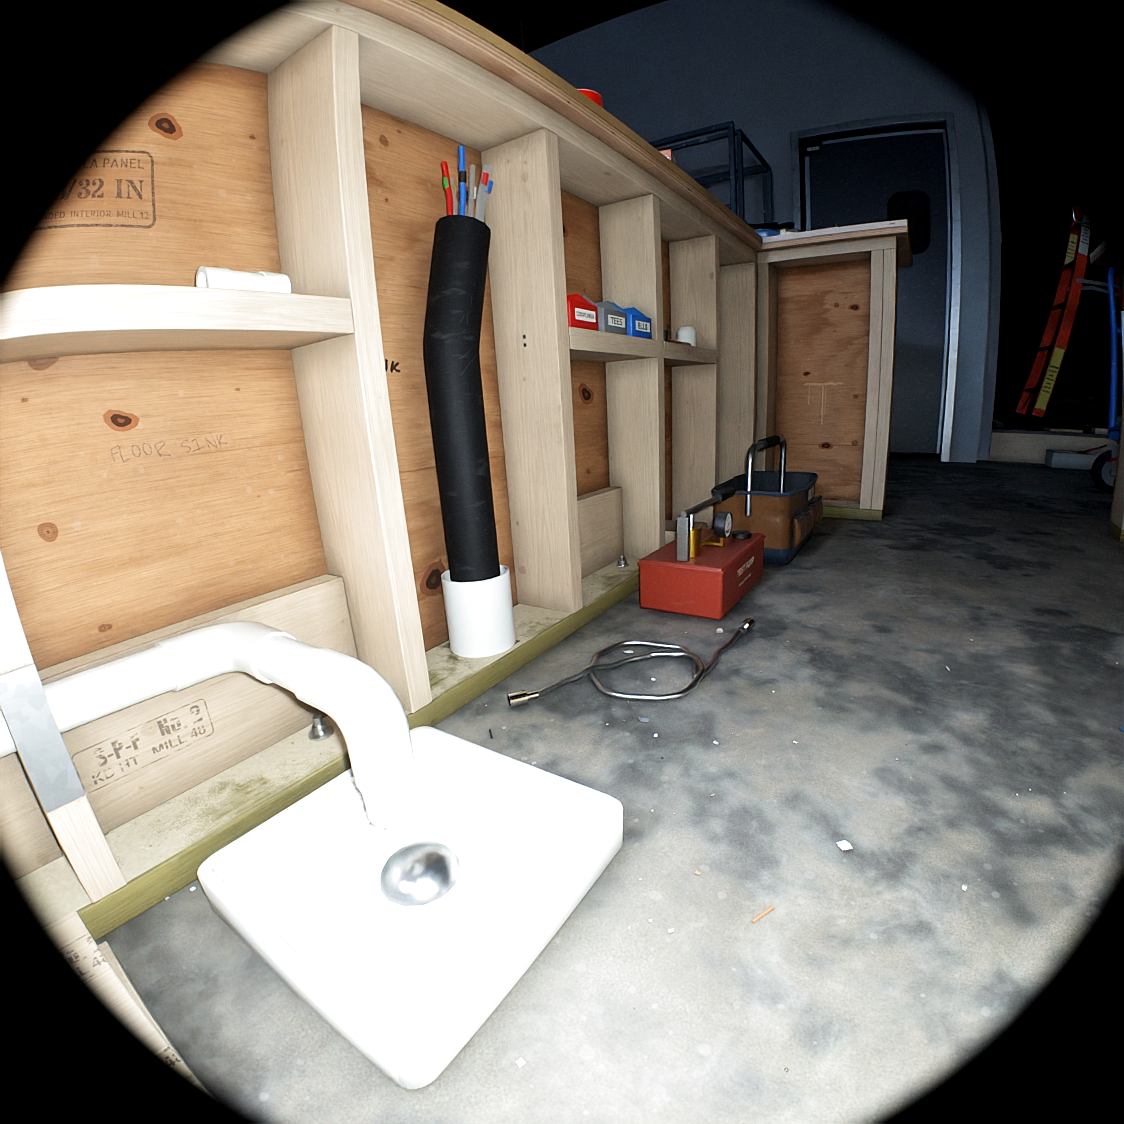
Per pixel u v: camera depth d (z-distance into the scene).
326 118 0.537
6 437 0.435
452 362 0.779
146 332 0.437
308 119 0.552
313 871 0.464
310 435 0.696
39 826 0.453
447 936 0.444
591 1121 0.303
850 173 3.134
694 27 3.264
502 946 0.387
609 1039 0.358
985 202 2.744
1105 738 0.610
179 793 0.580
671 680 0.864
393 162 0.753
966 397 3.122
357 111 0.549
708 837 0.545
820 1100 0.297
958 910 0.424
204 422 0.599
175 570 0.592
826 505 1.930
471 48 0.639
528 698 0.814
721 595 1.066
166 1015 0.359
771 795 0.597
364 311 0.603
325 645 0.729
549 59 3.880
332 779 0.640
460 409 0.800
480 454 0.832
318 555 0.747
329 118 0.534
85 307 0.380
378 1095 0.319
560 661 0.951
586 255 1.197
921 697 0.761
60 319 0.365
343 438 0.659
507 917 0.462
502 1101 0.318
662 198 1.174
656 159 1.077
